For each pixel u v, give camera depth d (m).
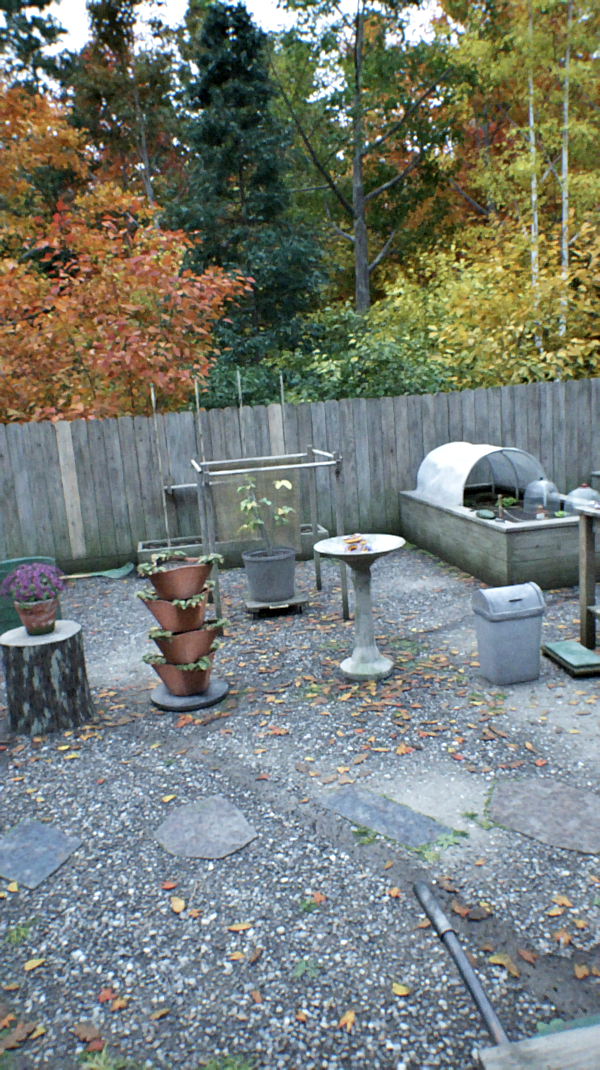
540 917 2.276
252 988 2.091
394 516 8.000
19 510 7.298
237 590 6.367
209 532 5.032
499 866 2.524
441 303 14.207
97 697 4.235
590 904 2.328
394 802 2.944
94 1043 1.954
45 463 7.270
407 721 3.655
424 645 4.670
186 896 2.494
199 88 18.034
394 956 2.165
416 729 3.541
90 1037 1.972
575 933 2.207
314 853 2.671
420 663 4.371
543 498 6.951
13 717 3.889
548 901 2.350
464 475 6.699
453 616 5.231
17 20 34.531
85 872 2.676
